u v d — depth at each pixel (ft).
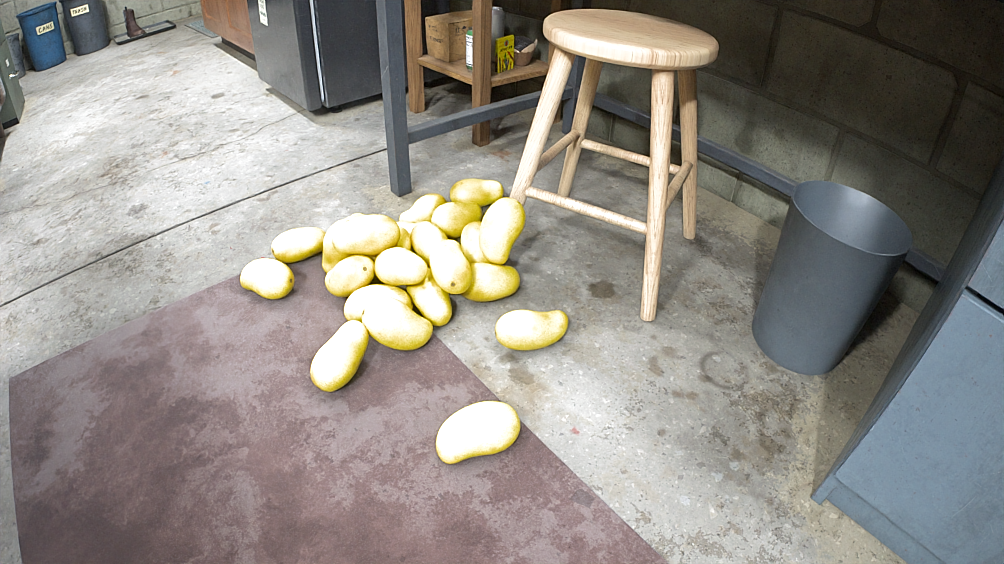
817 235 2.305
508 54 4.659
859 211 2.644
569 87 4.689
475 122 4.208
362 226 2.937
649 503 2.206
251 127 5.255
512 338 2.746
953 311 1.341
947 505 1.520
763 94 3.544
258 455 2.347
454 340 2.958
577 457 2.396
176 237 3.716
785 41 3.207
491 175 4.384
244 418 2.503
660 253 2.890
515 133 5.039
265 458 2.337
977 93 2.301
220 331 2.960
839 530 2.027
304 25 4.620
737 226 3.895
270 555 1.979
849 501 2.046
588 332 3.015
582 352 2.898
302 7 4.505
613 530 2.105
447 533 2.099
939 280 2.779
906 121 2.757
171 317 3.040
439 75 5.916
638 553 2.020
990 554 1.386
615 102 4.436
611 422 2.545
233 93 6.148
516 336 2.738
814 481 2.236
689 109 3.043
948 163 2.628
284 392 2.640
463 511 2.178
